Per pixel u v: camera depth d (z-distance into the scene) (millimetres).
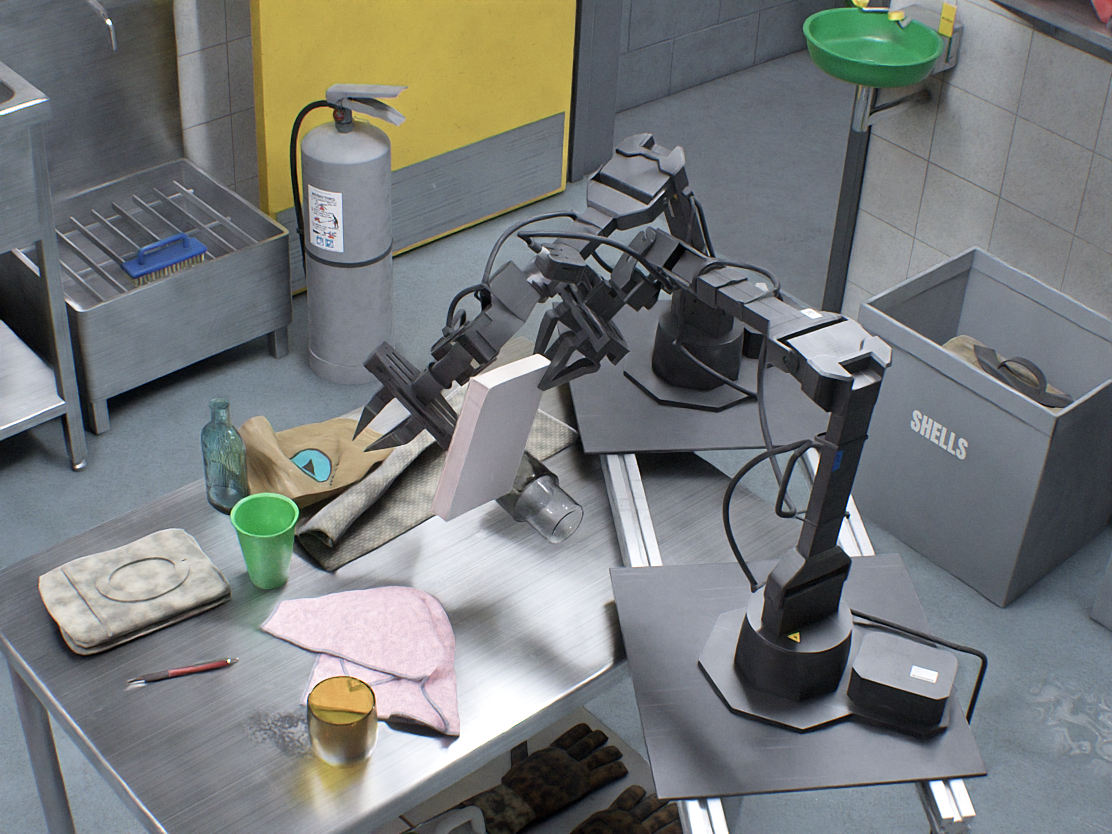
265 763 1851
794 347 1686
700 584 2059
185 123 4113
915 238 3835
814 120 5235
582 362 1957
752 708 1879
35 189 3191
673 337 2353
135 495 3591
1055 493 3304
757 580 2069
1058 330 3527
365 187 3659
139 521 2177
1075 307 3464
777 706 1883
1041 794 3003
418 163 4309
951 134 3634
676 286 1945
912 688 1850
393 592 2033
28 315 3796
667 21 5146
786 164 4977
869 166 3860
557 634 2044
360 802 1813
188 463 3690
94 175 3964
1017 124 3482
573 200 4731
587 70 4621
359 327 3871
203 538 2156
